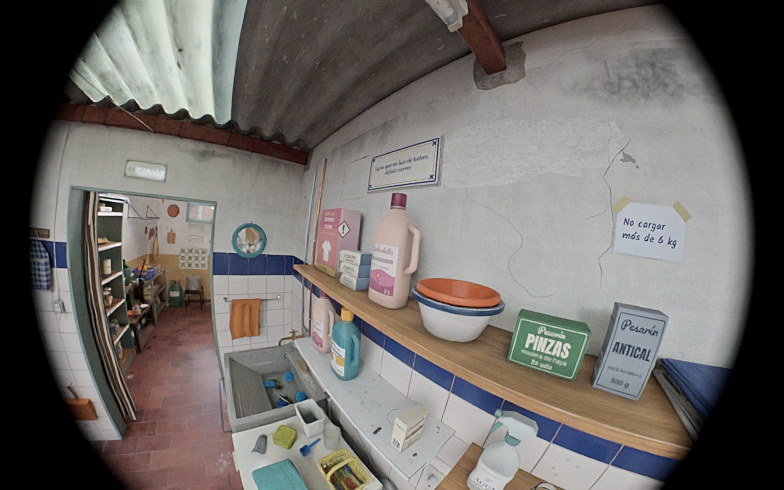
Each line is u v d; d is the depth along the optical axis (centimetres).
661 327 12.5
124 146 61.2
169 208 265.2
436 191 58.8
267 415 79.3
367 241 82.4
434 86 60.5
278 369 146.0
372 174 81.1
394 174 71.1
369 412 51.5
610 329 18.9
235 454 55.5
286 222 152.2
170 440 72.0
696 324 12.3
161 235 261.4
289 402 117.2
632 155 22.6
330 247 78.8
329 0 35.2
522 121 39.7
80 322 43.7
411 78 65.9
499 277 43.7
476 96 48.9
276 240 147.9
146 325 182.3
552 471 24.2
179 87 59.5
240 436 61.2
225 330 121.7
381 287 50.6
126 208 160.7
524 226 40.1
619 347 16.5
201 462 70.5
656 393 12.0
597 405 14.5
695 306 13.0
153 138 74.4
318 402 101.0
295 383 141.9
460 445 43.3
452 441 45.5
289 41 50.1
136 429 60.3
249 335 128.3
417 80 66.8
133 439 51.7
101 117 42.2
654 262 20.0
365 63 59.2
